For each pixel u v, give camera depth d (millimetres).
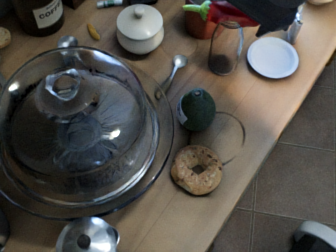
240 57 899
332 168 1760
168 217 738
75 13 956
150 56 900
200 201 752
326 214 1669
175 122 826
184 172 746
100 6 955
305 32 930
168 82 854
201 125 771
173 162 762
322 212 1673
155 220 736
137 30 839
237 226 1647
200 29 890
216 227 730
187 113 761
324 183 1729
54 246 715
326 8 963
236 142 806
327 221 1656
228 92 858
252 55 888
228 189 762
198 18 865
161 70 883
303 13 956
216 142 806
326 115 1877
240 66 888
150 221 735
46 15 876
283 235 1631
